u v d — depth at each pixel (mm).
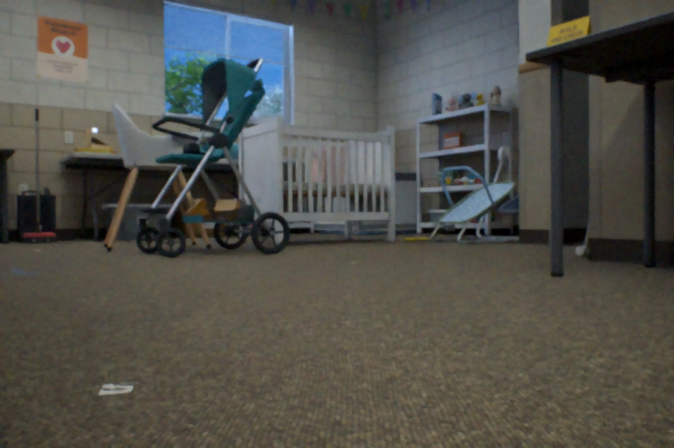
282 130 4041
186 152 3128
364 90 7367
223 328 1082
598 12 2501
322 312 1253
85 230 5568
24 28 5280
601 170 2500
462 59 6223
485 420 590
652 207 2221
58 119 5438
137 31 5829
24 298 1501
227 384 722
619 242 2434
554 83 1910
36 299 1481
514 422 583
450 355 863
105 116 5666
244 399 662
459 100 6028
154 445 531
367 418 598
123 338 999
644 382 718
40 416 611
